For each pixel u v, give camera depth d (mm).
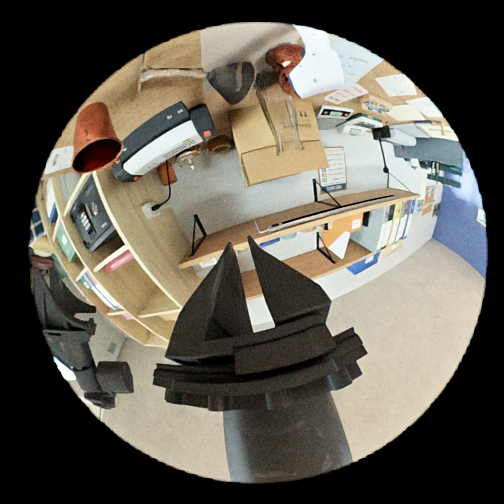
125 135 127
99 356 690
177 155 323
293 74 58
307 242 850
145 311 536
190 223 666
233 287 75
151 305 572
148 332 814
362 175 626
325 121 326
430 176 336
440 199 781
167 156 263
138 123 122
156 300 603
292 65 62
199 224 673
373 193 600
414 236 1071
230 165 544
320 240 857
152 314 513
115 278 446
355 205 448
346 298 1269
